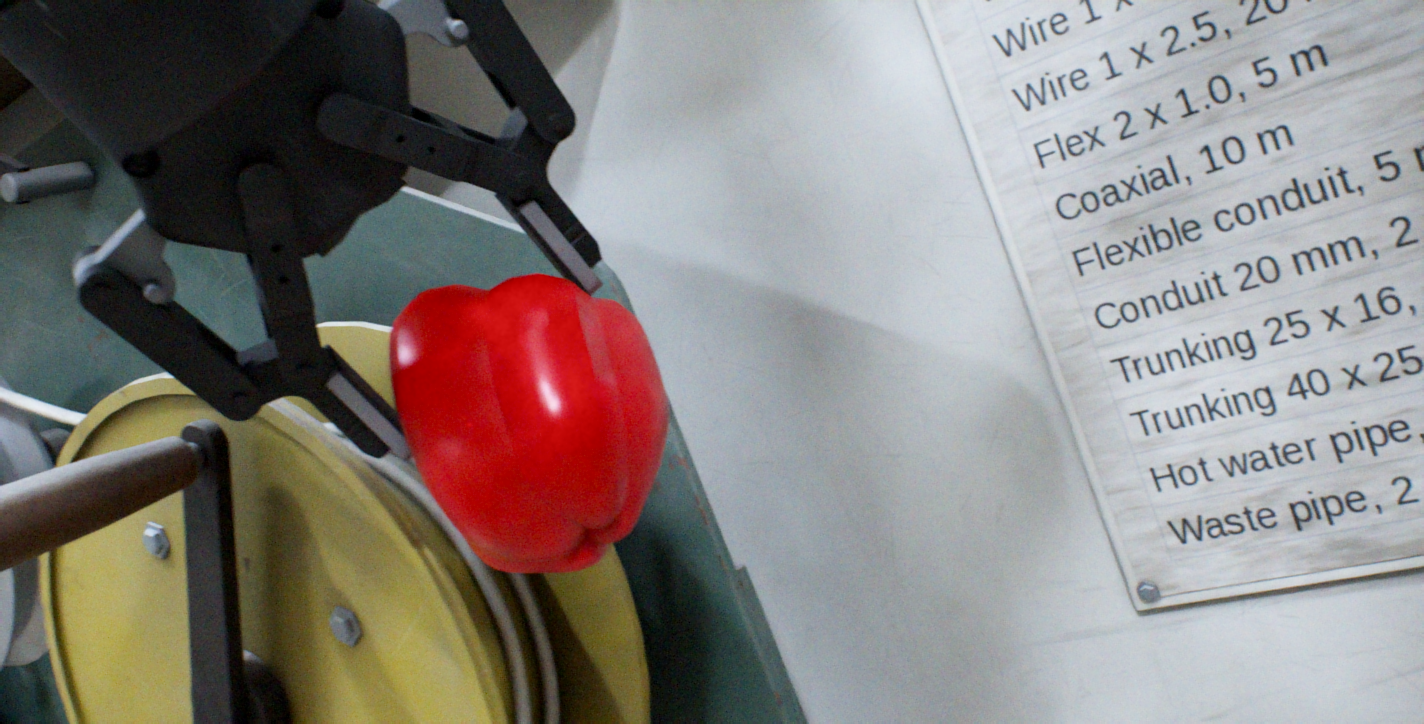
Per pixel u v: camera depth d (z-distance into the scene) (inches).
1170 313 21.70
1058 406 23.20
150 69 13.62
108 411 21.93
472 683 18.86
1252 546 21.85
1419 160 19.38
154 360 15.48
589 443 15.76
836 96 24.06
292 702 21.31
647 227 26.82
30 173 27.36
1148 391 22.17
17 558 17.40
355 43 15.28
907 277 24.13
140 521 22.36
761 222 25.44
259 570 20.99
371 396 16.77
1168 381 21.96
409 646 19.56
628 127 26.52
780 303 25.62
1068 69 21.68
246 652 21.51
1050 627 24.20
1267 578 21.84
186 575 20.73
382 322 24.91
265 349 16.48
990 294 23.38
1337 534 21.12
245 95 14.99
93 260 15.28
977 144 22.76
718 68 25.18
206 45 13.67
